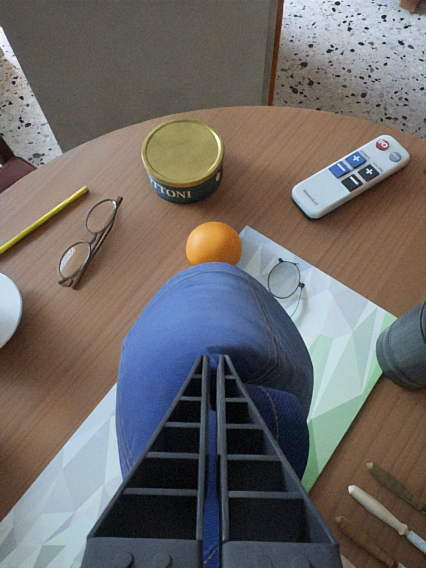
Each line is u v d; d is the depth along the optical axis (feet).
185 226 2.029
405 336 1.479
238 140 2.211
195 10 3.392
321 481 1.590
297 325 1.813
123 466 0.909
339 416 1.666
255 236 1.983
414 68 5.666
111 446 1.658
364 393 1.696
